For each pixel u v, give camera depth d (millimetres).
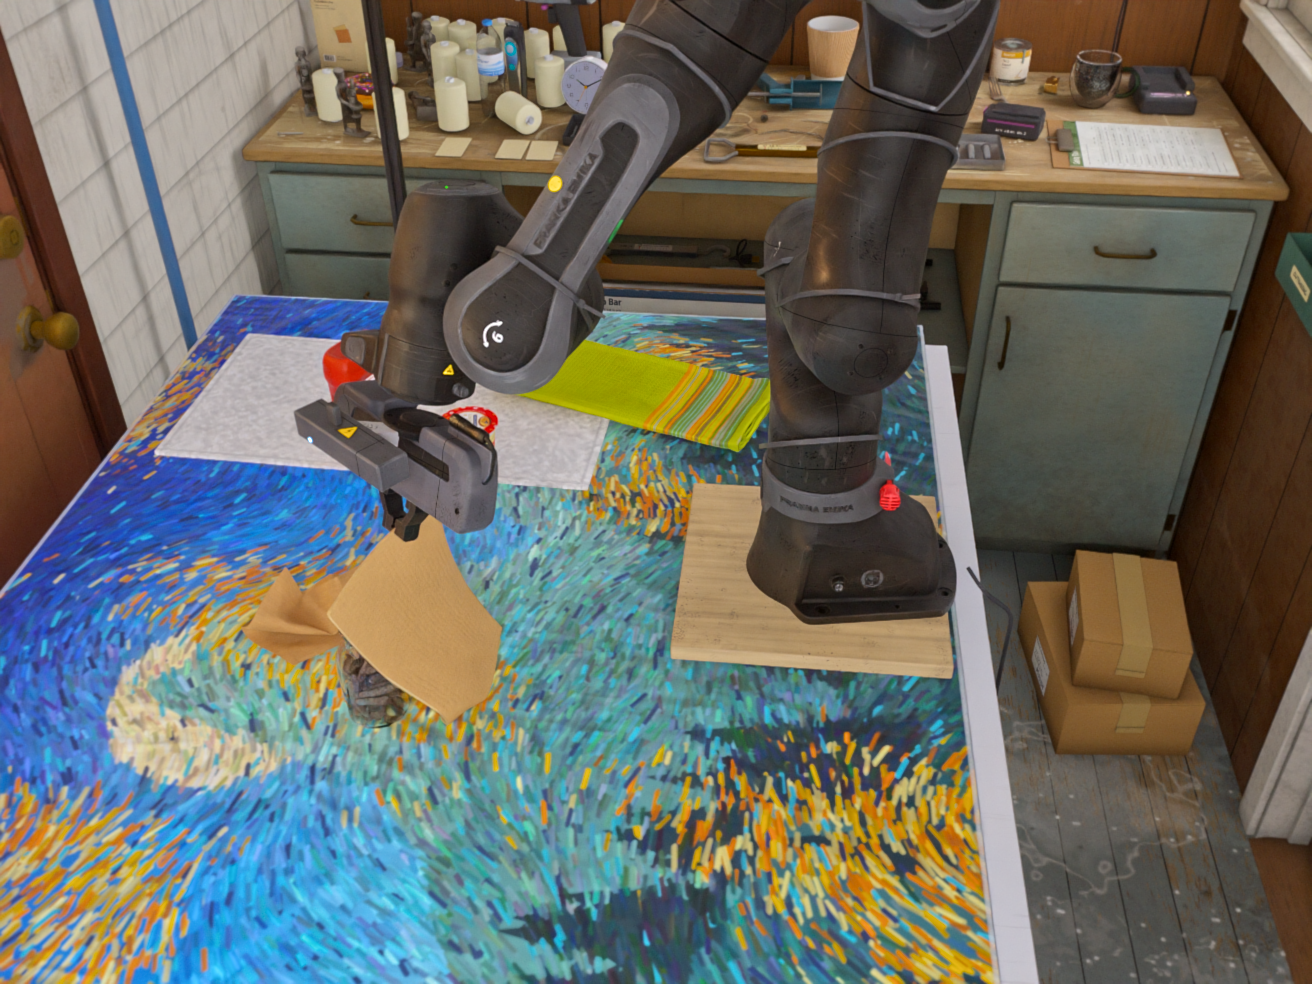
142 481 1556
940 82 1024
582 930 1051
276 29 2534
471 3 2716
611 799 1159
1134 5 2564
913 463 1571
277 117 2481
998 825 1136
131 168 2023
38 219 1762
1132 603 2308
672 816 1143
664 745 1210
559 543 1453
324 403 1110
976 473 2590
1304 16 2310
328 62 2687
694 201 2906
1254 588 2274
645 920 1058
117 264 1998
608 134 923
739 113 2479
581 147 926
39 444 1827
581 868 1100
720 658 1293
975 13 1004
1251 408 2345
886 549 1295
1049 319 2367
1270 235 2310
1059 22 2599
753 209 2901
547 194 936
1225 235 2232
